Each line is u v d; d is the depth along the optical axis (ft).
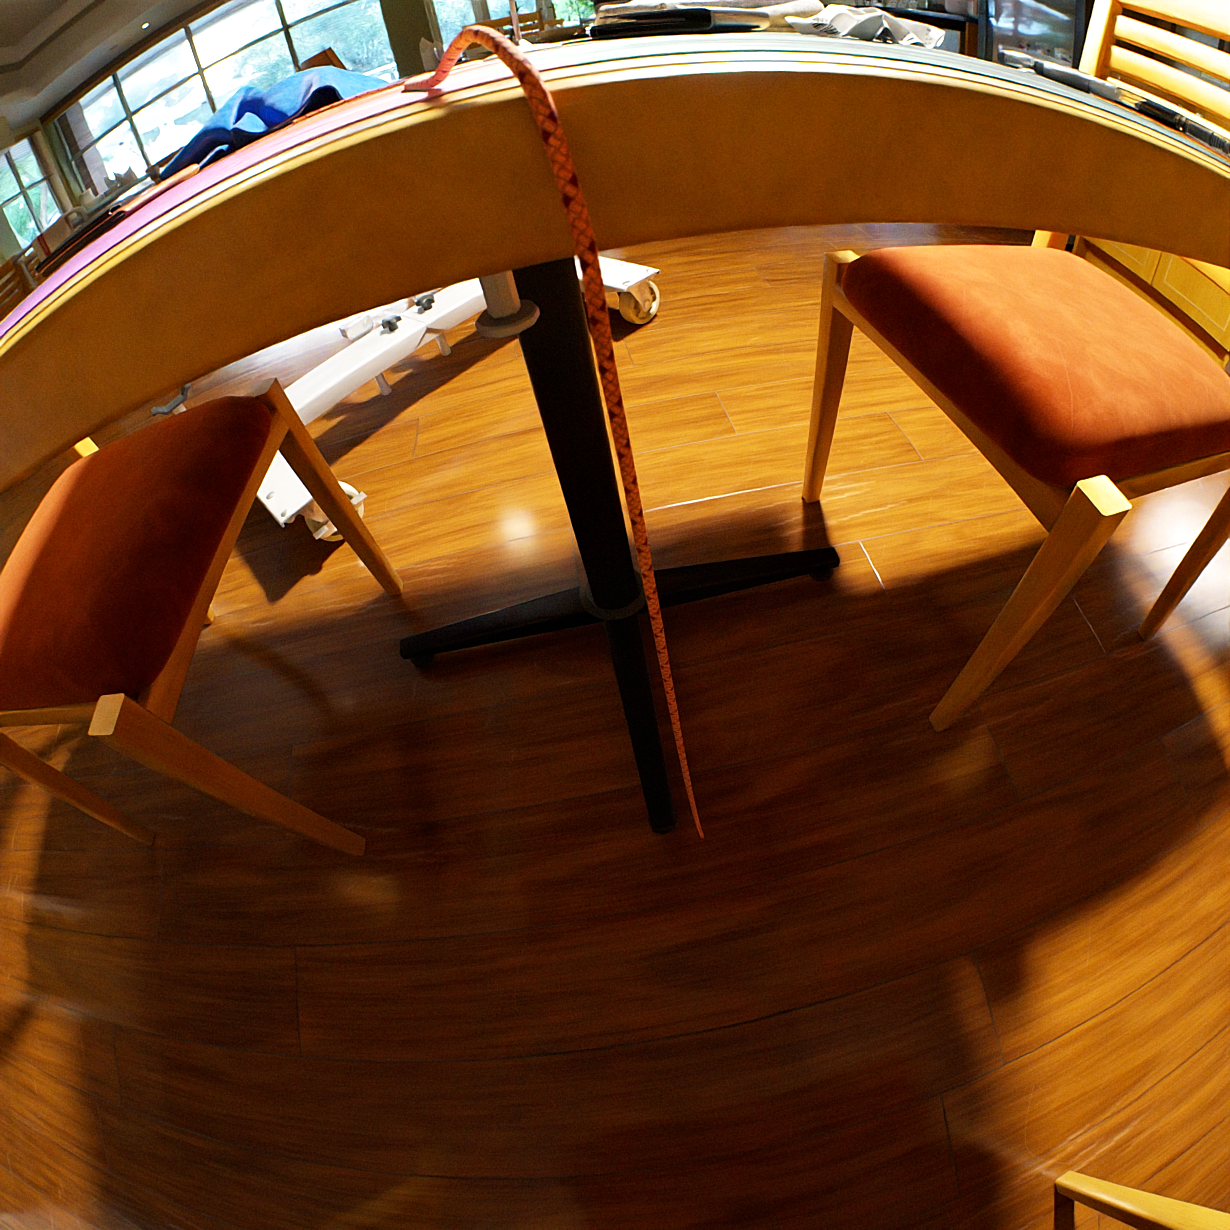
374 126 0.229
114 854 2.380
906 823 2.157
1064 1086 1.404
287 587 3.316
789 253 5.167
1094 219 0.277
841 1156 1.463
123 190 5.271
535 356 1.567
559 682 2.725
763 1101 1.639
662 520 3.223
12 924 2.071
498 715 2.662
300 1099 1.699
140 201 0.744
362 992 1.986
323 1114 1.666
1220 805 1.854
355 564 3.339
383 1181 1.499
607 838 2.289
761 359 4.042
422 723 2.681
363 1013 1.934
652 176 0.257
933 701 2.435
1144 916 1.705
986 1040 1.611
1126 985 1.565
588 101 0.218
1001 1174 1.254
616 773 2.444
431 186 0.240
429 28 14.282
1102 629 2.493
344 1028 1.895
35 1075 1.477
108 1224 0.987
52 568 1.364
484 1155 1.587
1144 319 1.452
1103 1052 1.433
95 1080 1.578
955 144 0.244
